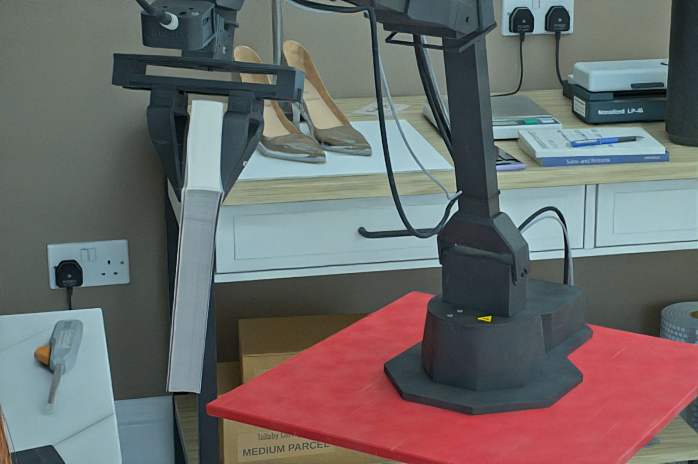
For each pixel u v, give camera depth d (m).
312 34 2.925
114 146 2.886
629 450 1.528
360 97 2.980
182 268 1.148
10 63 2.802
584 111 2.746
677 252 3.240
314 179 2.357
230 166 1.239
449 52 1.578
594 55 3.079
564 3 3.025
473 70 1.569
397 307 1.928
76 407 1.582
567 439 1.549
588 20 3.056
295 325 2.753
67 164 2.873
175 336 1.182
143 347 3.001
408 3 1.446
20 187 2.863
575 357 1.768
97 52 2.834
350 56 2.954
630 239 2.522
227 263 2.361
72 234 2.910
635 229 2.519
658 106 2.756
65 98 2.841
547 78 3.066
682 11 2.539
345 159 2.461
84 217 2.907
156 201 2.933
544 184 2.428
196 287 1.160
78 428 1.532
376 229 2.406
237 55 2.563
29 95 2.824
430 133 2.668
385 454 1.528
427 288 3.119
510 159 2.447
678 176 2.483
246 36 2.895
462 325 1.634
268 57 2.915
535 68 3.055
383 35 2.960
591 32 3.065
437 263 2.450
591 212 2.494
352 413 1.608
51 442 1.500
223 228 2.345
